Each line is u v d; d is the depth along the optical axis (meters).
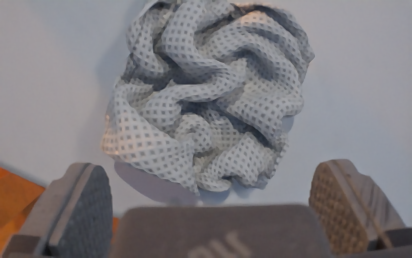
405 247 0.071
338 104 0.270
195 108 0.258
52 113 0.255
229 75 0.221
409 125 0.277
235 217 0.051
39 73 0.251
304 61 0.257
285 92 0.244
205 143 0.245
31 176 0.263
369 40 0.264
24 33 0.246
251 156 0.240
